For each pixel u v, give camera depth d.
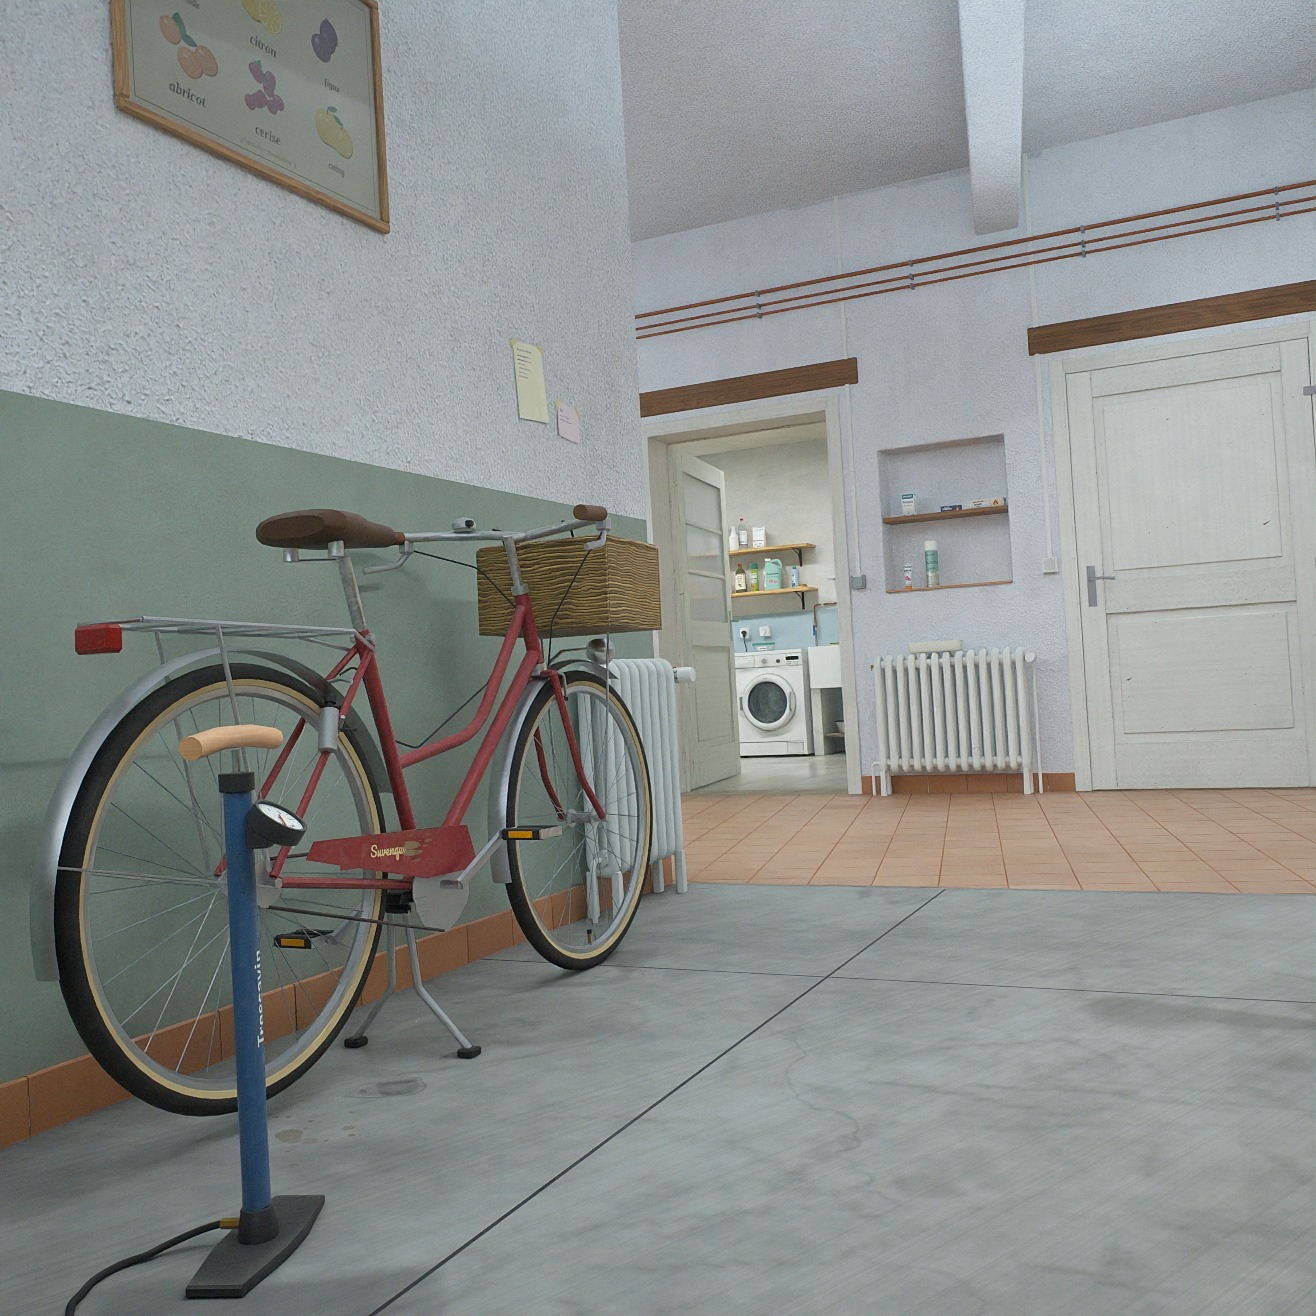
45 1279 1.482
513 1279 1.412
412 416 3.015
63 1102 2.044
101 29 2.258
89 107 2.224
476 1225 1.560
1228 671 5.943
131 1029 2.183
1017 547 6.363
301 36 2.726
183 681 1.890
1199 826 4.743
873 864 4.264
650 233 7.160
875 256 6.674
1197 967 2.630
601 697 3.066
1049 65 5.418
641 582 2.937
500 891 3.228
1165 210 6.019
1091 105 5.834
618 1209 1.583
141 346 2.294
